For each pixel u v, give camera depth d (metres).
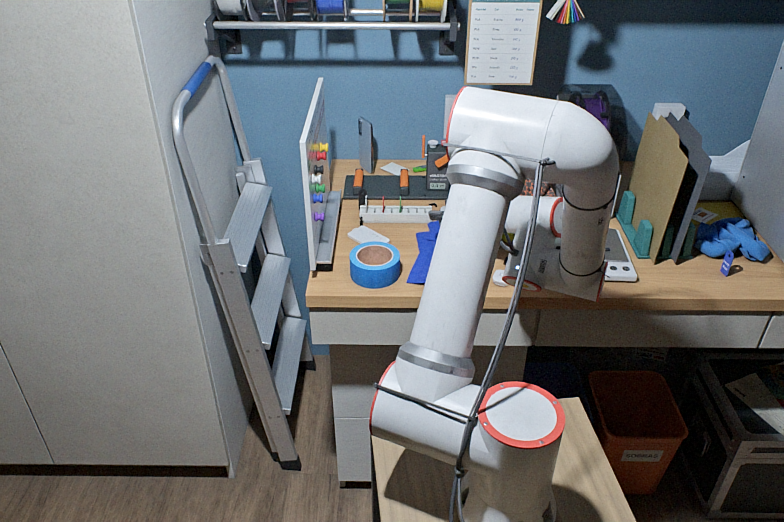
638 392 1.971
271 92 1.822
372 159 1.824
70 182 1.364
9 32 1.191
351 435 1.766
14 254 1.469
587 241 1.081
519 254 1.277
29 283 1.515
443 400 0.911
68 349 1.631
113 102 1.265
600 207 0.994
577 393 1.866
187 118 1.486
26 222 1.421
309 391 2.233
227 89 1.732
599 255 1.137
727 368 1.865
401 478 1.052
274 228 1.980
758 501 1.794
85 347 1.627
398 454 1.090
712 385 1.809
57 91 1.253
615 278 1.433
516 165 0.931
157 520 1.833
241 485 1.927
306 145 1.271
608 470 1.065
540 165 0.899
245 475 1.955
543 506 0.936
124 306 1.551
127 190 1.374
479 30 1.482
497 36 1.489
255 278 2.187
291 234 2.087
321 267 1.478
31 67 1.227
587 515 0.998
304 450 2.031
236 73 1.792
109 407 1.749
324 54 1.760
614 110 1.842
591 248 1.102
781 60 1.497
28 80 1.241
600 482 1.046
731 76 1.784
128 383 1.697
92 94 1.256
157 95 1.300
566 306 1.412
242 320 1.638
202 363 1.654
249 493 1.905
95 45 1.203
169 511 1.856
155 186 1.368
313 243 1.388
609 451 1.785
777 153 1.510
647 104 1.832
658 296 1.402
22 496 1.894
